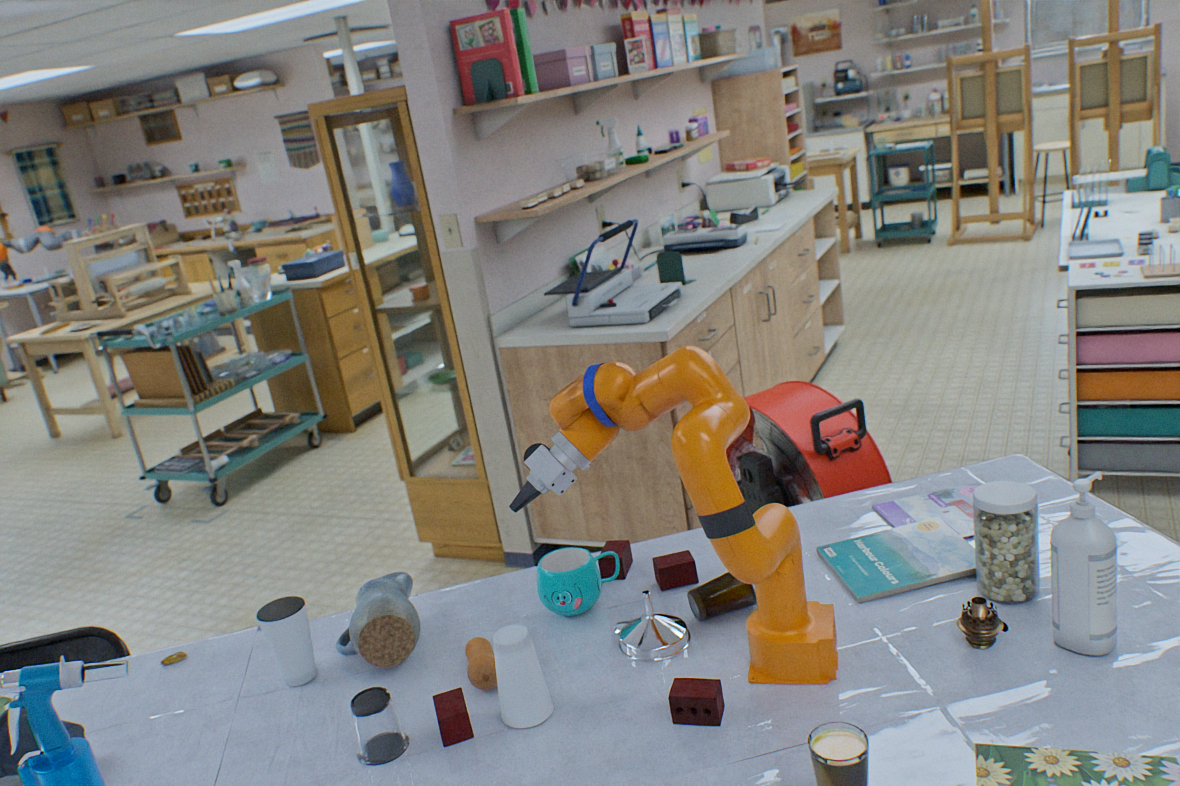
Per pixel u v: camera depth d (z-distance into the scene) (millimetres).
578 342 3318
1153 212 4181
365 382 5758
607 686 1665
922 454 4097
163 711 1827
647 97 4737
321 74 8364
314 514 4609
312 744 1651
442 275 3441
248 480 5219
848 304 6503
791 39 9976
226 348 7450
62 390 8108
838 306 5632
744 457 2893
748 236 4472
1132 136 8514
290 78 8482
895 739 1423
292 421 5379
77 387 8119
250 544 4401
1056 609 1539
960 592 1752
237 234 8596
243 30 6219
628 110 4536
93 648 2112
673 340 3244
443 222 3350
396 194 3516
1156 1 8589
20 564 4642
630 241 3614
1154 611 1605
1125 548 1796
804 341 4770
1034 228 7484
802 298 4745
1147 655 1502
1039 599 1691
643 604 1897
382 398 3760
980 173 9248
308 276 5513
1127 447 3421
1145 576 1702
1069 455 3822
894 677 1557
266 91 8638
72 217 9567
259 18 5751
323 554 4167
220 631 3672
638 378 1573
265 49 7965
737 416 1501
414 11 3126
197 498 5089
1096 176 4774
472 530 3797
